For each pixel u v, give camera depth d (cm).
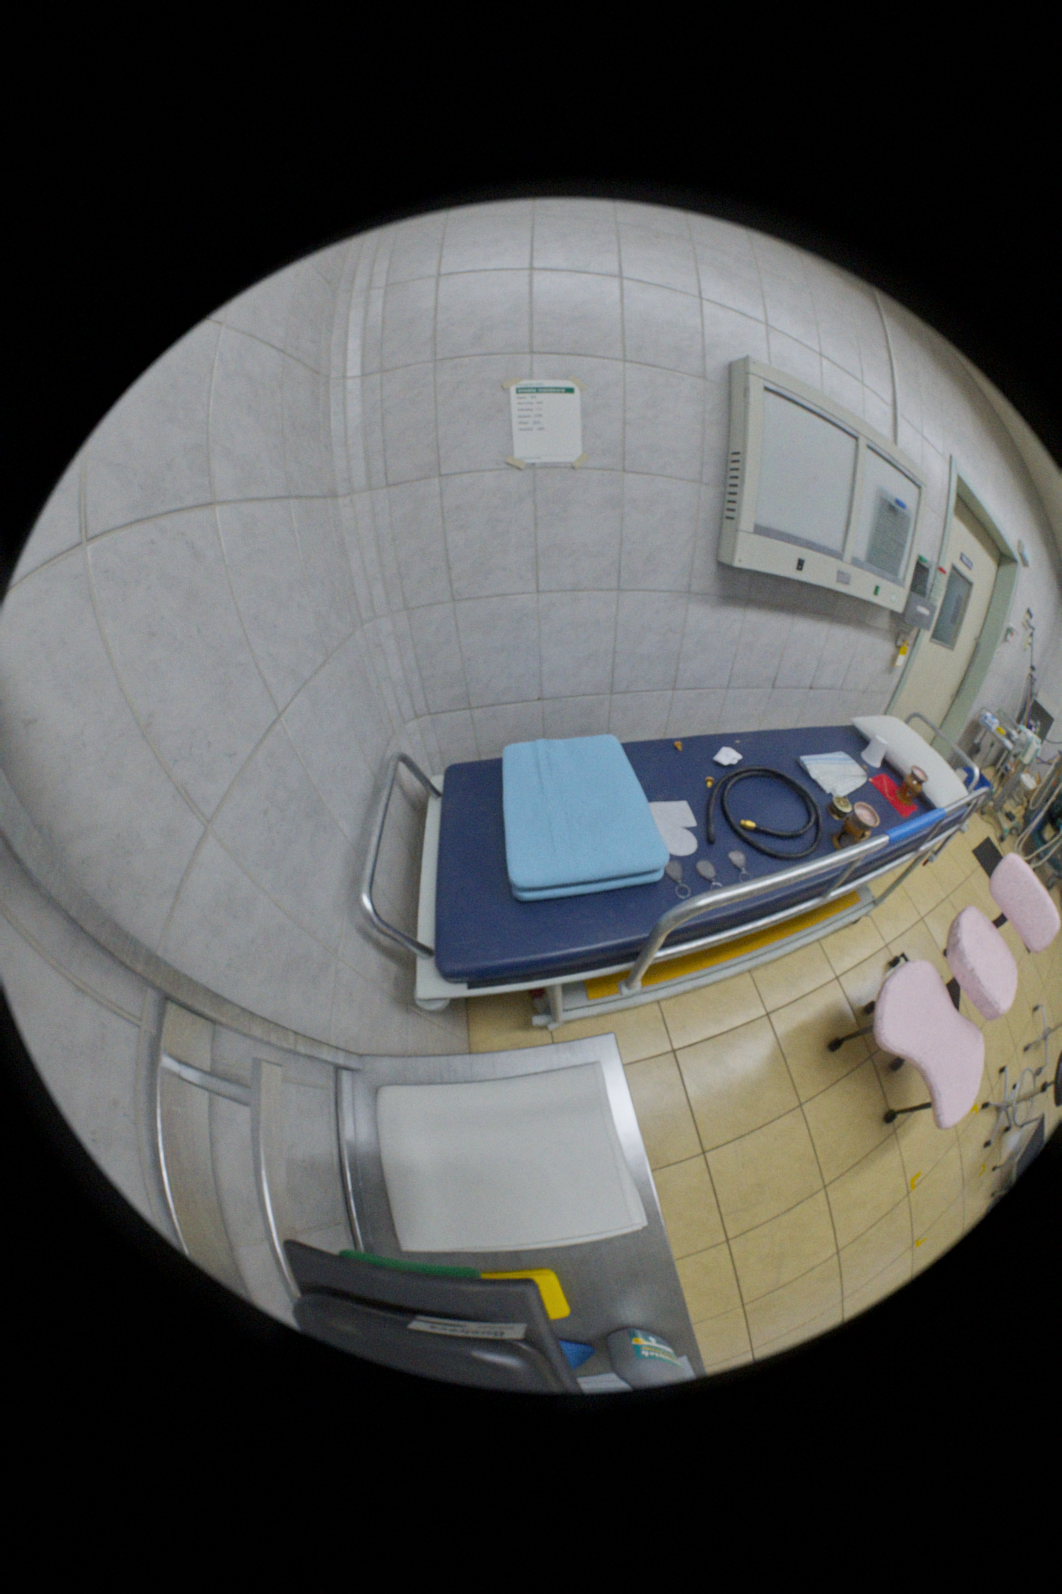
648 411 47.2
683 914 39.4
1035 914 42.4
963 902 124.6
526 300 22.3
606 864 59.6
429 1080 36.0
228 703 27.1
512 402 43.3
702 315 24.0
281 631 36.9
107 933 8.0
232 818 27.4
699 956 105.6
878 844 43.3
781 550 66.4
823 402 34.1
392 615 71.6
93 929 6.8
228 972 21.7
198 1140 7.3
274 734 36.6
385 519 56.2
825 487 53.5
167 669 17.3
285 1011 28.4
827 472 50.2
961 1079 37.6
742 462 51.7
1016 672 125.0
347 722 60.2
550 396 43.3
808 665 102.6
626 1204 23.4
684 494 62.6
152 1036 9.6
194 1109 9.1
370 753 71.3
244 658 29.4
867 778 88.3
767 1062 95.2
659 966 104.1
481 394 40.8
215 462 13.7
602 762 78.5
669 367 38.0
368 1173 24.3
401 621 73.5
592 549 70.8
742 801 81.7
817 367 28.6
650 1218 21.8
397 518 57.0
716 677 101.3
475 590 72.9
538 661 89.0
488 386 39.6
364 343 22.5
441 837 74.8
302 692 43.9
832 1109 74.1
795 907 53.8
